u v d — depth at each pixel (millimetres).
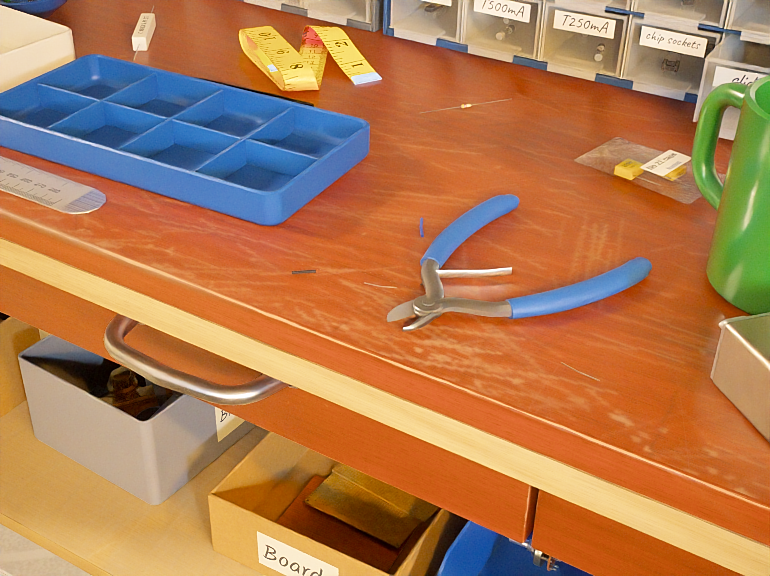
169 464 841
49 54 649
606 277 463
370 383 438
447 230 496
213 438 882
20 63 634
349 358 437
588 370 422
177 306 483
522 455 412
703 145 495
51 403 867
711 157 498
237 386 547
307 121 591
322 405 568
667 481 378
